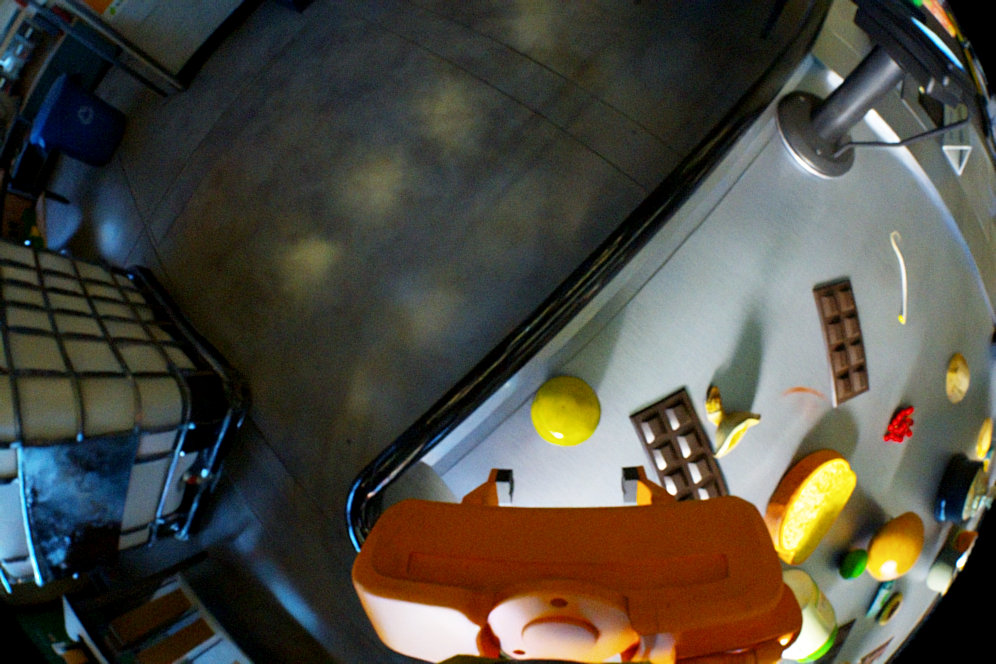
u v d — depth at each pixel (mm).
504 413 339
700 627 84
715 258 319
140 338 1073
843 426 262
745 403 293
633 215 313
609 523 147
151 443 932
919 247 256
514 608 109
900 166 272
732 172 326
